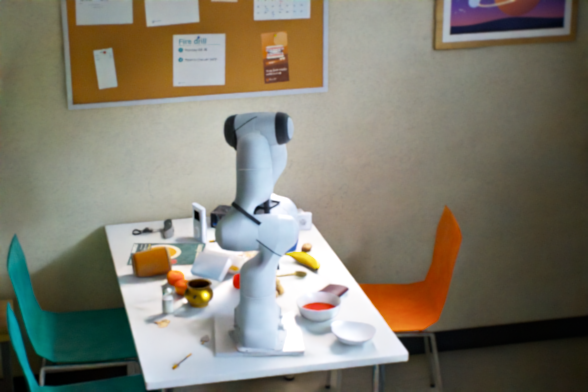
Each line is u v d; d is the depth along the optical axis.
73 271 4.721
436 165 4.876
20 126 4.494
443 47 4.698
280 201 3.913
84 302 4.772
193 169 4.681
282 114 3.619
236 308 3.662
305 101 4.680
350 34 4.627
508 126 4.882
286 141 3.623
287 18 4.545
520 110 4.869
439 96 4.781
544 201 5.025
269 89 4.622
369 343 3.639
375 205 4.881
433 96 4.776
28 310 4.314
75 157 4.574
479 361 5.065
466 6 4.661
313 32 4.583
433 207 4.934
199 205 4.458
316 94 4.679
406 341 5.106
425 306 4.505
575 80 4.874
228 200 4.750
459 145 4.867
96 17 4.404
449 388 4.847
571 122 4.931
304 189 4.798
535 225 5.054
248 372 3.488
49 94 4.476
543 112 4.892
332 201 4.838
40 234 4.645
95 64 4.460
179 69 4.527
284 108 4.672
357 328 3.698
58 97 4.487
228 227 3.537
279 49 4.577
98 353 4.224
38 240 4.652
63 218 4.643
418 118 4.794
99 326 4.439
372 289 4.697
